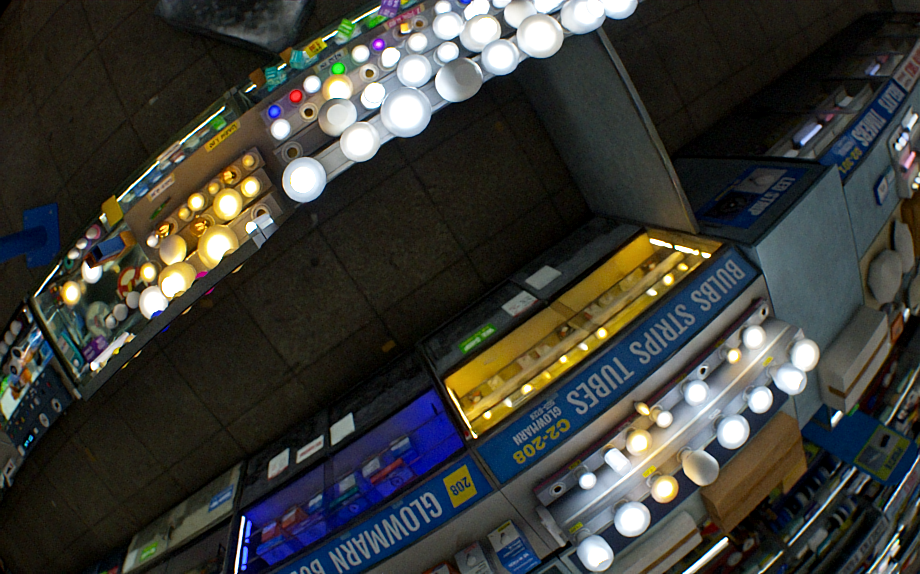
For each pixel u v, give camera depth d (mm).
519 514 1705
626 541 1897
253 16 2021
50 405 1465
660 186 2169
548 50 1170
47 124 2005
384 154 2684
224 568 1786
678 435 1629
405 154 2715
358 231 2729
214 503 2384
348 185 2665
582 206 3061
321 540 1688
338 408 2728
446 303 2948
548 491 1661
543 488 1664
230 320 2618
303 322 2740
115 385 2459
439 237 2860
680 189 2055
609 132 2279
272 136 1439
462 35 1282
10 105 1827
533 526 1736
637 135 2078
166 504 2679
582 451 1718
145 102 2226
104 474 2507
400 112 1090
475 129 2791
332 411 2736
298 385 2799
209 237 1178
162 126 2291
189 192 1581
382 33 1619
